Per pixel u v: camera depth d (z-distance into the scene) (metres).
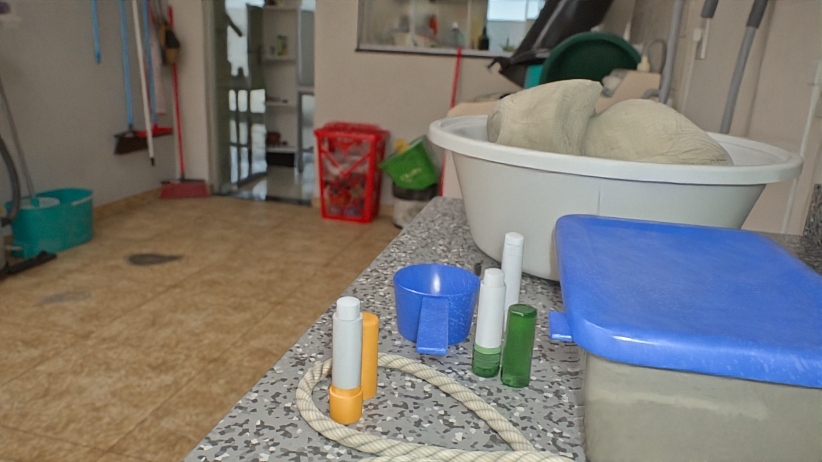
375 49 3.785
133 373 1.992
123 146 3.725
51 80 3.199
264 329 2.355
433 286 0.472
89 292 2.601
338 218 3.882
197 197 4.285
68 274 2.783
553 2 3.139
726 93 1.295
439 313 0.387
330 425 0.318
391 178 3.706
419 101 3.824
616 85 1.995
